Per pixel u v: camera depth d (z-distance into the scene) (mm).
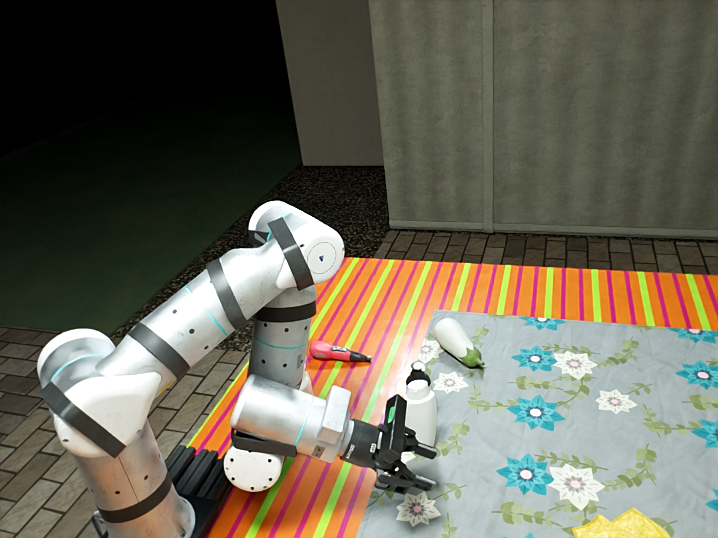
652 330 1519
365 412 1375
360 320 1710
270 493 1201
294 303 1025
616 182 3481
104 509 983
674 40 3038
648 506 1079
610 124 3332
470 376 1443
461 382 1427
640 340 1490
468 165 3707
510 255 3580
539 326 1588
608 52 3156
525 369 1443
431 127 3657
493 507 1113
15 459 2530
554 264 3433
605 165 3452
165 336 858
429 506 1131
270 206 1026
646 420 1258
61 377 845
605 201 3557
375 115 5002
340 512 1142
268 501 1185
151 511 1006
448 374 1458
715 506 1065
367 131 5096
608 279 1752
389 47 3493
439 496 1148
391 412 1014
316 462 1259
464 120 3573
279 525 1132
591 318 1594
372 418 1356
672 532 1030
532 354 1489
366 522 1115
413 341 1594
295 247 912
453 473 1192
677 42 3038
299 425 982
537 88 3354
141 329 866
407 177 3875
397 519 1114
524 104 3420
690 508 1066
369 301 1794
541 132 3469
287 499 1184
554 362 1453
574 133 3415
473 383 1419
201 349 887
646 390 1335
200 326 873
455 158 3710
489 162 3635
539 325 1591
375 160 5210
